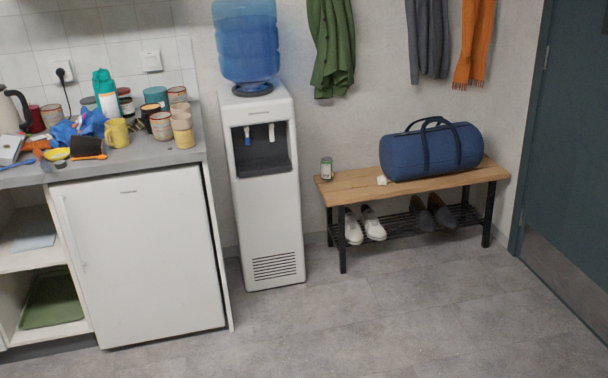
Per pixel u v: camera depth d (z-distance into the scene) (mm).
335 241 2769
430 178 2672
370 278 2721
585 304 2308
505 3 2550
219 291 2319
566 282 2414
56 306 2446
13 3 2164
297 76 2569
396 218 2935
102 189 1988
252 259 2562
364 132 2785
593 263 2218
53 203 1976
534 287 2591
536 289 2576
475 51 2664
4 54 2243
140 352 2357
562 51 2206
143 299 2249
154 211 2074
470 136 2607
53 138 2181
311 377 2179
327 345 2330
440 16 2491
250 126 2367
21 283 2476
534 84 2405
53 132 2065
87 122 2135
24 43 2240
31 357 2354
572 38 2136
